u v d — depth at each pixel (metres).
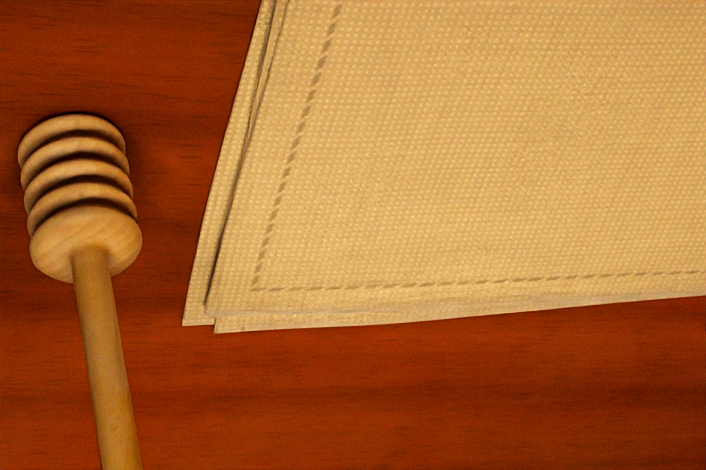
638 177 0.376
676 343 0.441
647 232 0.391
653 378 0.452
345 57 0.325
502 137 0.356
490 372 0.432
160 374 0.402
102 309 0.309
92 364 0.303
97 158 0.326
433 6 0.321
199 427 0.423
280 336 0.401
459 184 0.365
